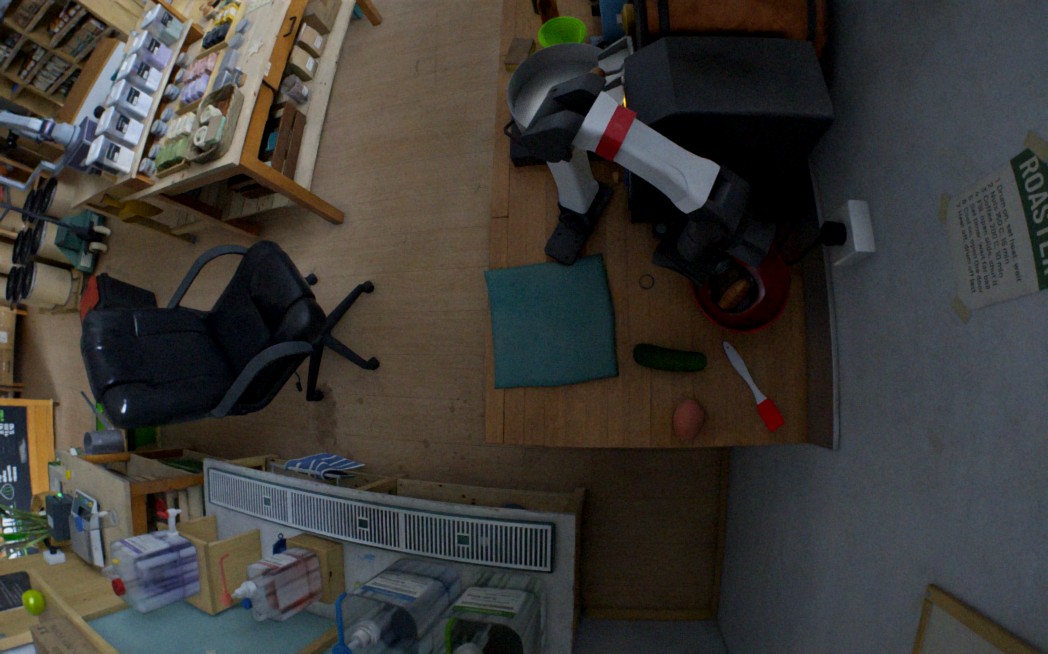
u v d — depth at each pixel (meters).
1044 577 0.183
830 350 0.687
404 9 2.228
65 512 1.156
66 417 2.593
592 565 1.608
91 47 2.156
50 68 2.172
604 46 0.956
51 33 1.871
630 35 0.661
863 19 0.446
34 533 1.185
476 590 1.098
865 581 0.498
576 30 0.933
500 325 0.934
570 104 0.520
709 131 0.533
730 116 0.493
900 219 0.465
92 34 2.065
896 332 0.492
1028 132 0.216
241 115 1.332
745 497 1.237
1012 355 0.270
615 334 0.886
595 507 1.640
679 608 1.507
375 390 1.903
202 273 2.279
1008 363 0.276
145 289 2.425
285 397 2.010
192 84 1.387
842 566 0.581
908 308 0.461
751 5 0.505
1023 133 0.224
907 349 0.464
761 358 0.817
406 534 1.307
